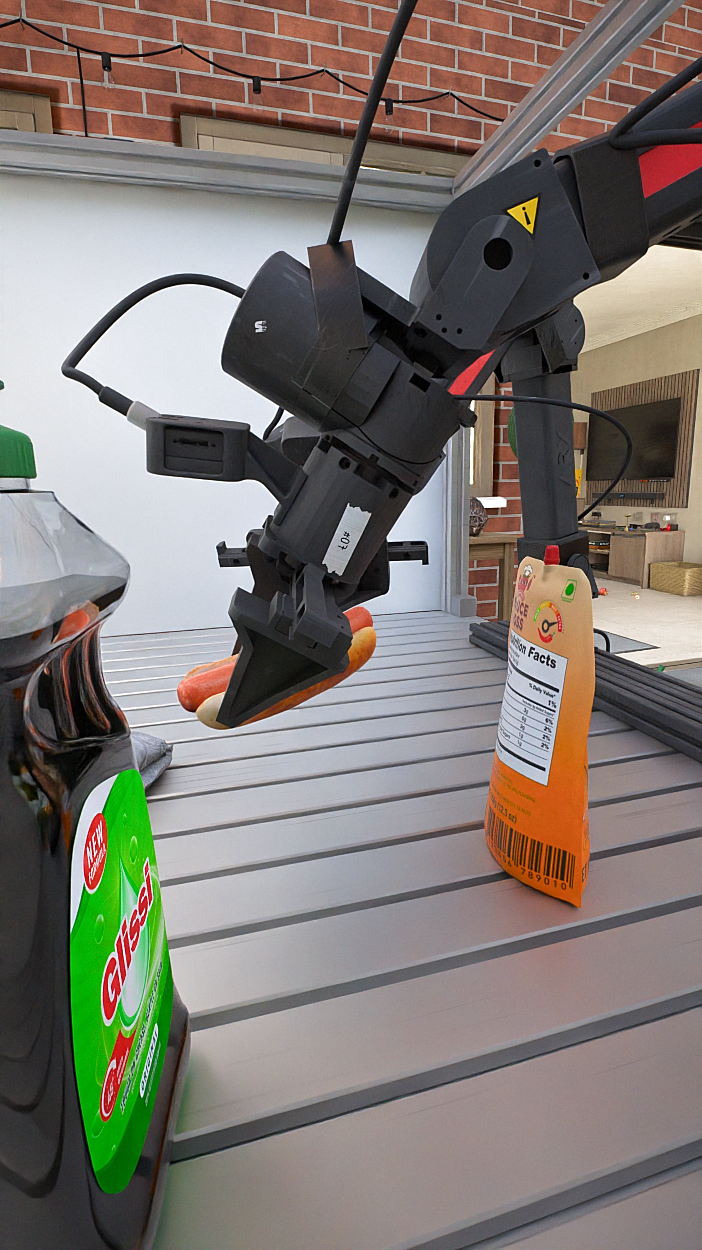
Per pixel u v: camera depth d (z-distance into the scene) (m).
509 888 0.363
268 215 0.967
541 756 0.349
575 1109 0.231
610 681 0.650
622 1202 0.200
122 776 0.202
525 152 0.846
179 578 1.046
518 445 0.709
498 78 2.233
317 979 0.298
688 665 3.151
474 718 0.631
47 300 0.910
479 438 2.533
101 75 1.872
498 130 0.849
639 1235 0.190
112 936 0.181
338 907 0.354
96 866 0.172
